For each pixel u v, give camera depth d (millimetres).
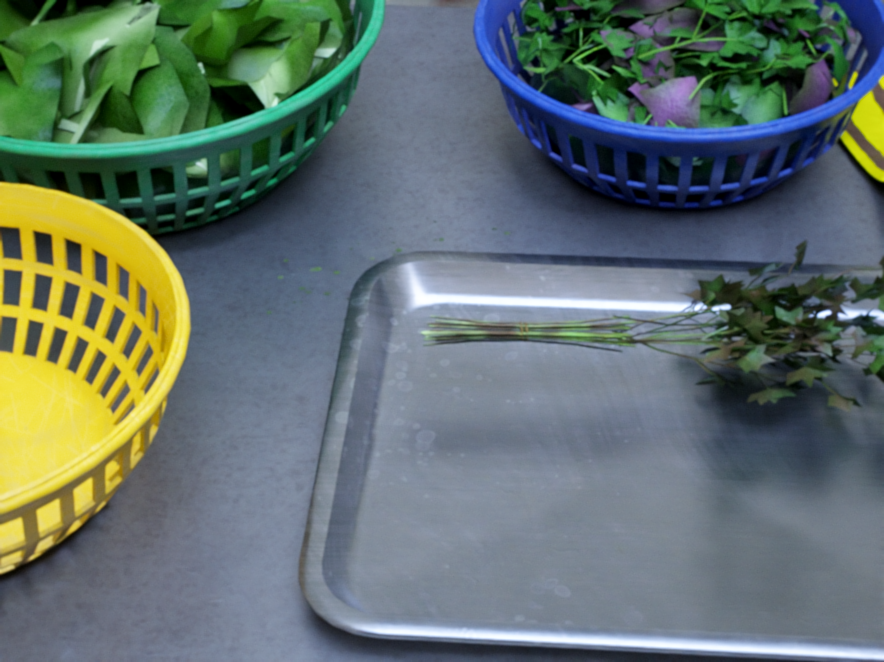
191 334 986
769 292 904
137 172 972
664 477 895
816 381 946
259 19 1037
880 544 859
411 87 1167
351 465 891
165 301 885
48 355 975
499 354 967
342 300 1005
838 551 856
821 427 920
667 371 954
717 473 897
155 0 1053
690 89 1007
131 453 881
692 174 1029
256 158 1026
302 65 1014
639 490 889
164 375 830
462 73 1179
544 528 871
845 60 1042
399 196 1078
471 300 1000
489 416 931
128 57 1007
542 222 1056
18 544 805
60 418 934
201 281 1020
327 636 824
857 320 938
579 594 839
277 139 999
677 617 827
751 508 878
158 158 967
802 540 862
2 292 964
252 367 964
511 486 892
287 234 1052
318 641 822
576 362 961
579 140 1047
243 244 1045
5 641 825
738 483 891
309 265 1029
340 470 878
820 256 1027
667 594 838
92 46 1023
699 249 1034
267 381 956
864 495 883
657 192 1026
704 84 1038
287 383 954
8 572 857
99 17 1040
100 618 834
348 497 877
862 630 819
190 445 920
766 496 884
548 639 794
